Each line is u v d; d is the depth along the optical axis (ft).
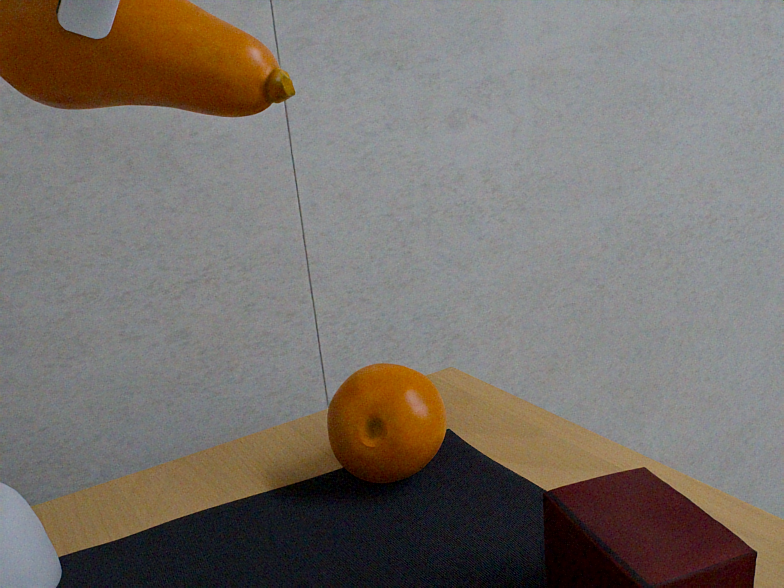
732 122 2.947
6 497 1.418
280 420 2.279
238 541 1.531
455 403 1.991
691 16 2.760
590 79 2.593
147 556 1.511
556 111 2.550
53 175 1.885
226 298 2.142
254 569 1.442
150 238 2.020
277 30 2.081
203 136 2.039
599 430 2.886
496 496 1.578
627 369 2.900
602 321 2.799
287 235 2.193
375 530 1.517
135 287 2.023
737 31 2.882
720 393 3.179
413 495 1.617
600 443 1.725
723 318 3.108
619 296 2.818
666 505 1.175
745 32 2.904
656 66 2.720
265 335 2.213
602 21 2.577
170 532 1.582
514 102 2.468
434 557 1.418
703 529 1.113
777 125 3.074
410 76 2.285
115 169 1.951
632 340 2.886
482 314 2.548
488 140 2.447
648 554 1.077
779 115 3.070
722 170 2.963
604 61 2.608
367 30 2.199
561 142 2.580
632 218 2.784
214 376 2.164
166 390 2.107
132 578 1.445
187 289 2.088
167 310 2.072
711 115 2.887
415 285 2.413
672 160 2.830
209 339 2.139
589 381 2.820
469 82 2.380
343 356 2.339
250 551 1.496
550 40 2.492
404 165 2.326
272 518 1.594
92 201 1.938
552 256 2.643
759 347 3.250
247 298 2.170
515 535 1.450
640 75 2.692
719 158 2.945
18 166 1.844
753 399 3.291
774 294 3.239
